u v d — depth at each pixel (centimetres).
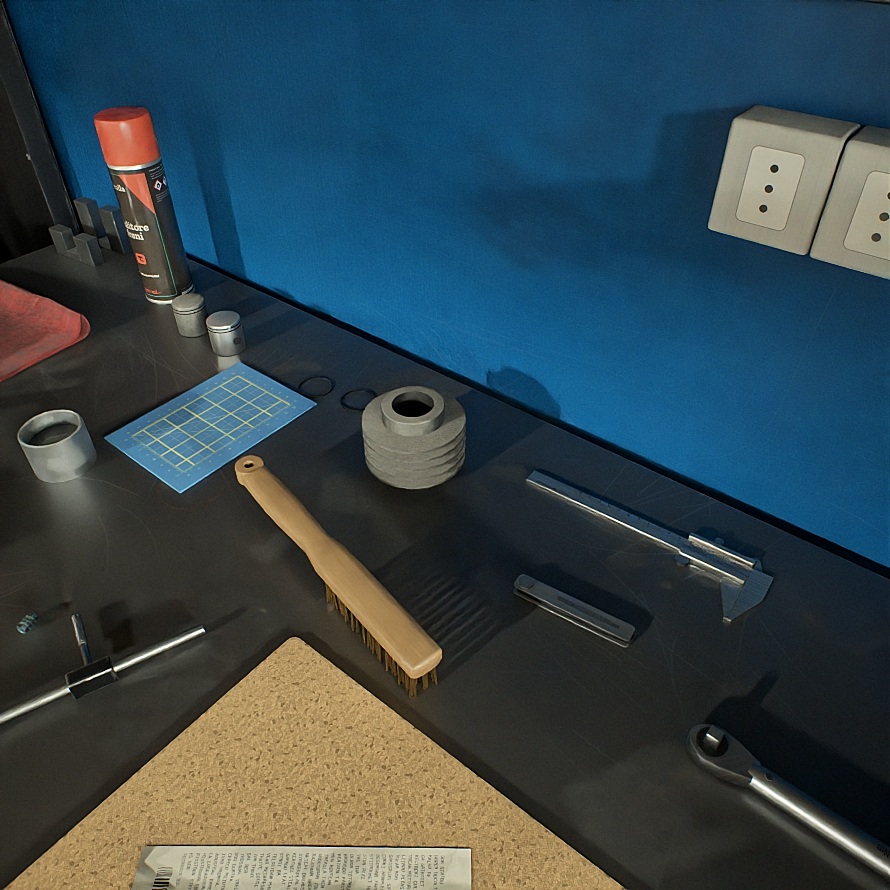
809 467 63.5
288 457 74.1
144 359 87.9
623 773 49.2
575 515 67.6
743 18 49.0
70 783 48.8
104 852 45.1
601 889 43.4
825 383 58.7
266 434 76.4
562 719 52.2
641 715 52.4
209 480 71.5
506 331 78.1
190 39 85.9
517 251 71.6
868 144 44.5
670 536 65.1
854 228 47.3
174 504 69.0
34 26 106.4
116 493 70.2
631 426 73.9
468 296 79.0
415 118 71.0
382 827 46.2
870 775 48.9
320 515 67.8
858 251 47.9
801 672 54.9
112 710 52.8
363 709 52.4
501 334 78.8
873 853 43.4
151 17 88.4
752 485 68.3
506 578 62.0
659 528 65.8
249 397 81.3
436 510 68.2
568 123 61.1
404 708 52.9
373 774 48.8
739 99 51.8
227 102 87.6
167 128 98.4
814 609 59.4
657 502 68.9
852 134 46.4
